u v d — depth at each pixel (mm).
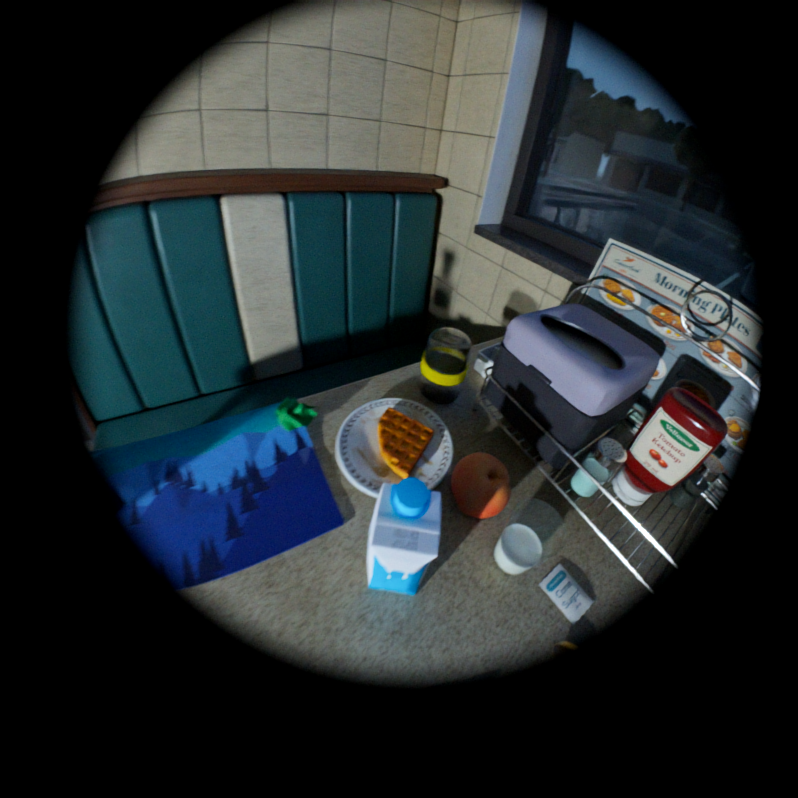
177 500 348
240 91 614
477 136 812
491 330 932
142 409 762
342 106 749
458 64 799
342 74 705
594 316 486
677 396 333
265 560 318
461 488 374
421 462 446
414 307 1119
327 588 306
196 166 650
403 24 699
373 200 844
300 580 308
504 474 381
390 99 800
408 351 1159
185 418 777
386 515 259
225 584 287
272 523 351
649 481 358
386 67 746
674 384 448
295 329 906
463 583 328
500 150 785
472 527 385
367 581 318
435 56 790
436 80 831
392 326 1108
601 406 354
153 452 391
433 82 830
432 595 314
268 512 362
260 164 725
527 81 707
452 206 964
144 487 349
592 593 321
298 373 986
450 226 993
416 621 290
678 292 440
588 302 568
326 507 380
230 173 636
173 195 621
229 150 671
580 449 395
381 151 871
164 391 768
